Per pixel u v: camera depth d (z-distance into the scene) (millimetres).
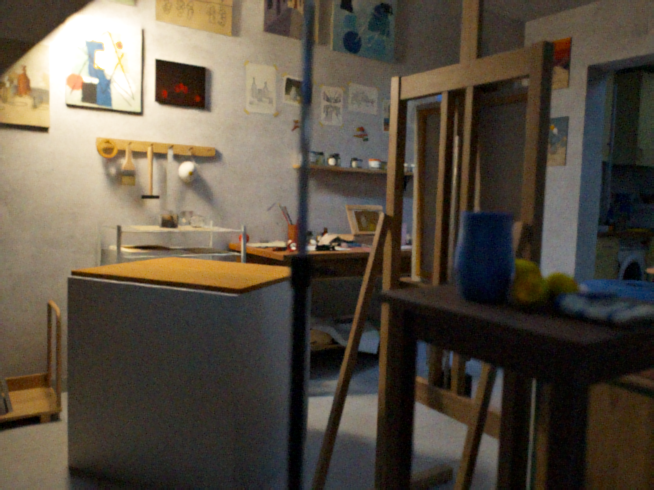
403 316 1041
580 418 764
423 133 1873
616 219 5147
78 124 2920
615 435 1191
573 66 4528
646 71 5766
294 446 835
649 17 4029
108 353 2068
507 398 1268
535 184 1421
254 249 3159
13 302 2814
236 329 1856
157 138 3159
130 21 3026
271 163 3584
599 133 4598
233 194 3451
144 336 1999
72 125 2904
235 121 3420
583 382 761
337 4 3752
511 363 853
